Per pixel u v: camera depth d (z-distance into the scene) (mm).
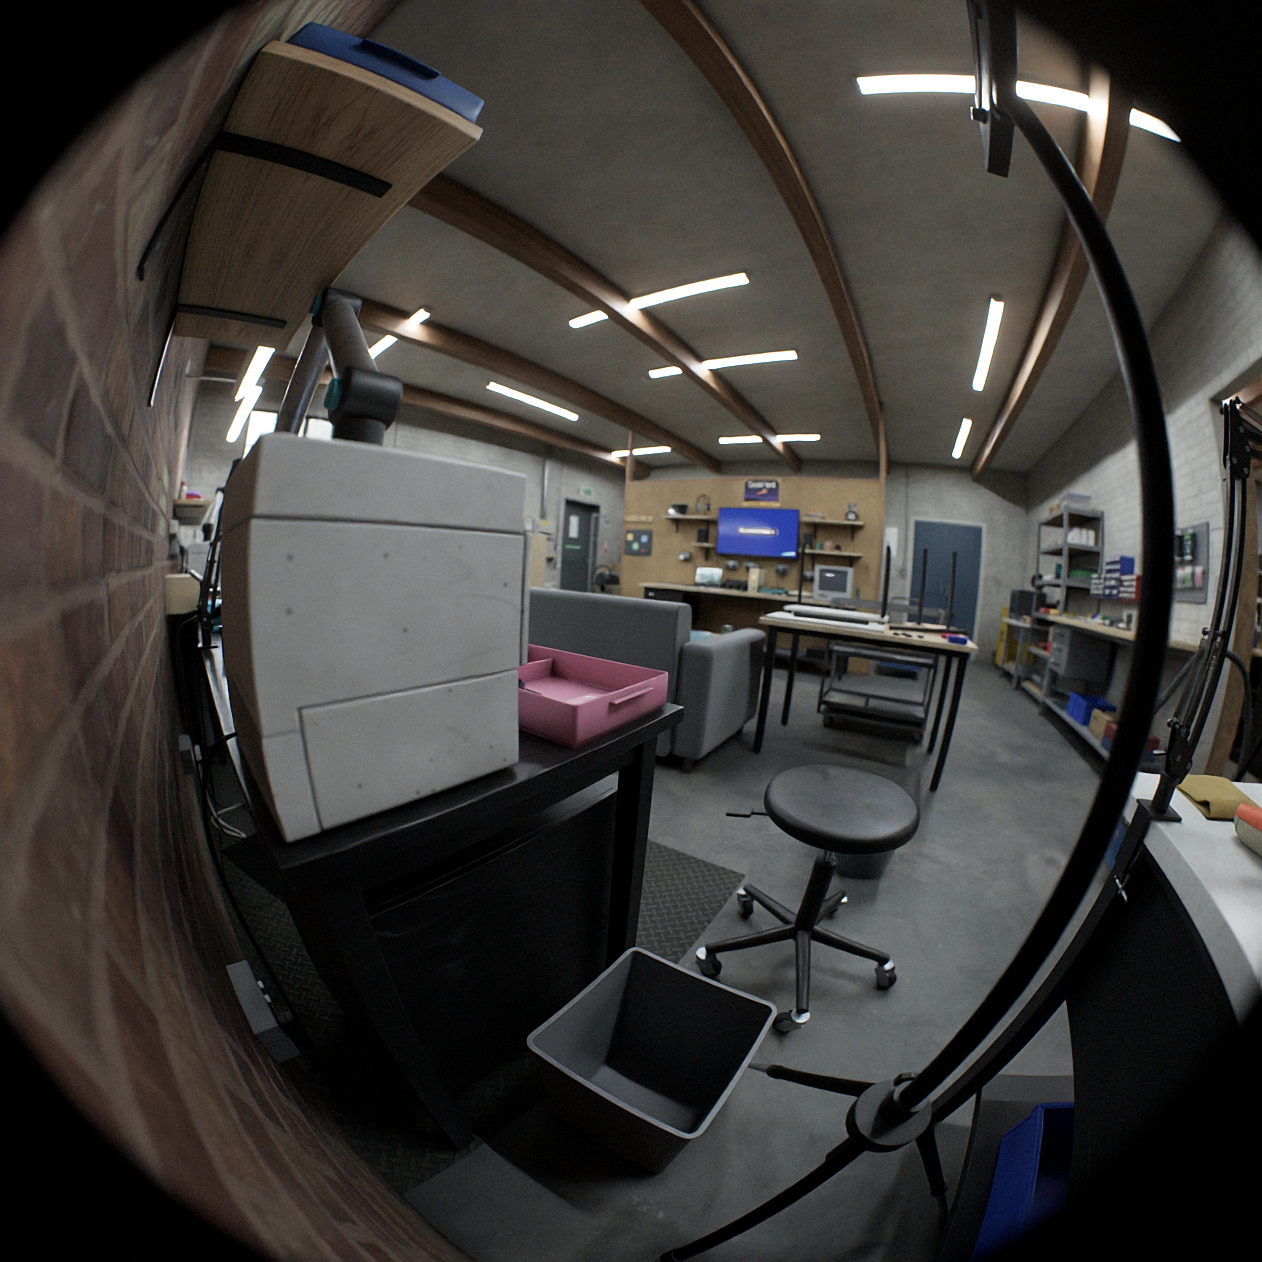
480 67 678
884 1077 466
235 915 717
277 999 535
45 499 87
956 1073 406
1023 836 1228
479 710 381
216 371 2783
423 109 169
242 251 277
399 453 285
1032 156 531
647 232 1934
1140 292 801
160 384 407
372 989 272
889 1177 223
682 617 1958
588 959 682
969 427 3871
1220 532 793
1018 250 1168
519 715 529
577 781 511
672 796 1805
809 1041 613
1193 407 822
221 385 2884
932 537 5764
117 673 264
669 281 2459
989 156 152
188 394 1221
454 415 4944
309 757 253
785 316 2709
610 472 8426
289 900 495
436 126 193
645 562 5803
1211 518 862
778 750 2332
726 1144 386
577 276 2240
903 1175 215
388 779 308
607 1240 186
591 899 662
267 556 218
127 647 338
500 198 1592
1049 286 1264
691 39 509
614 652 2127
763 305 2613
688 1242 177
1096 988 197
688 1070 560
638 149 1255
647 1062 595
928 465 5645
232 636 287
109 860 121
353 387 320
